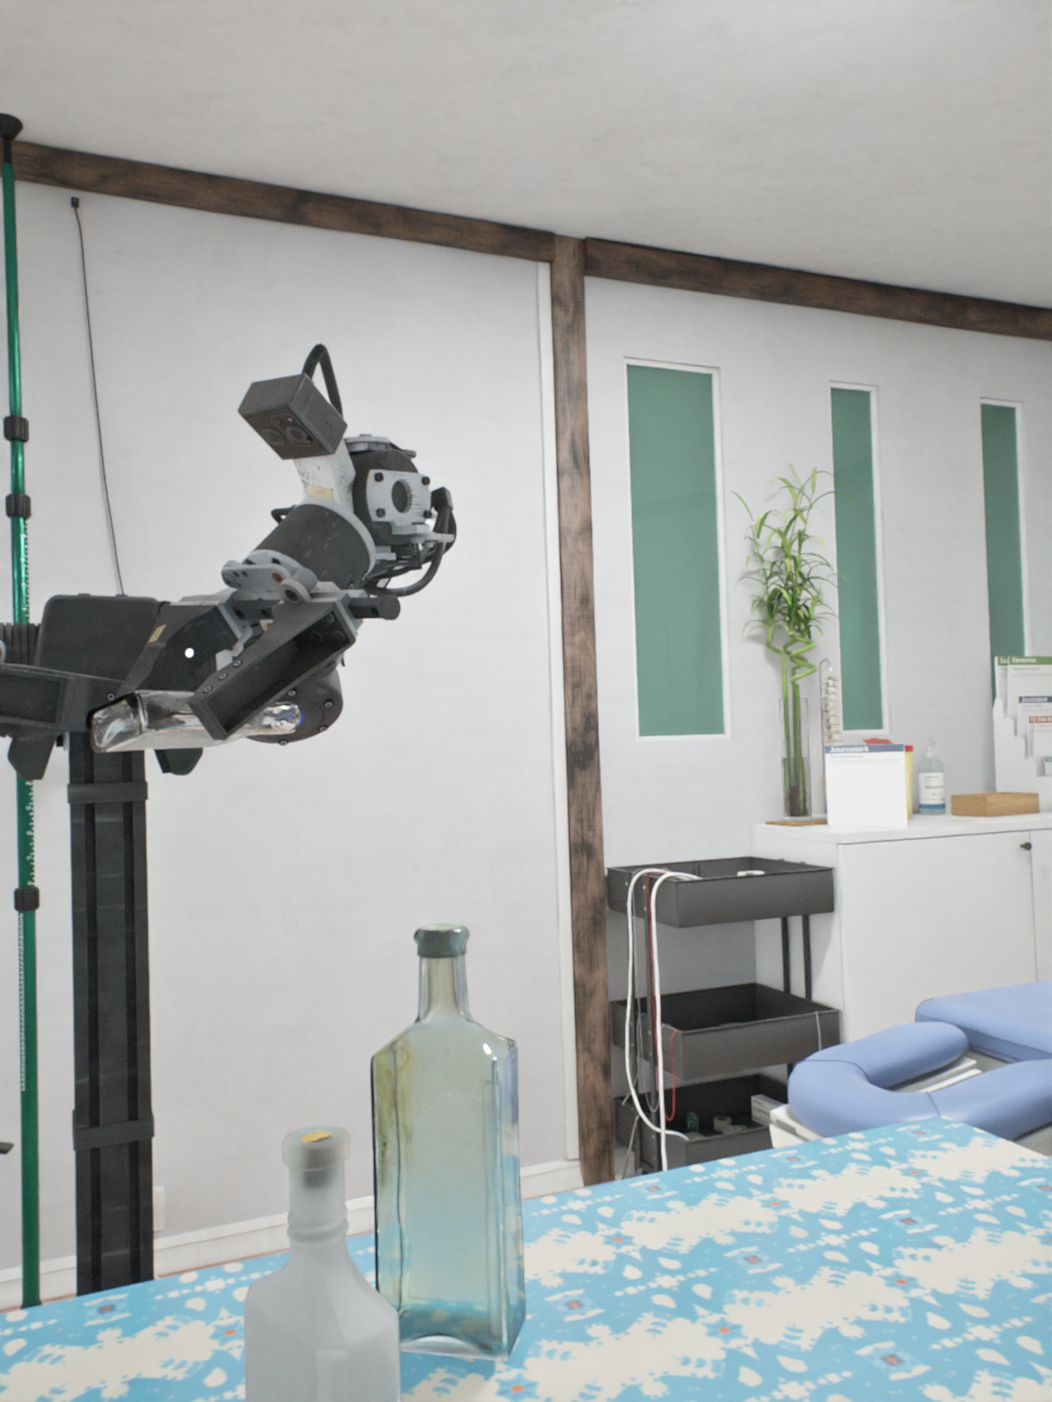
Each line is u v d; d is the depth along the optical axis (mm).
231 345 2541
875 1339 611
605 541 2892
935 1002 1647
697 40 2083
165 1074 2430
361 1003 2601
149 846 2434
